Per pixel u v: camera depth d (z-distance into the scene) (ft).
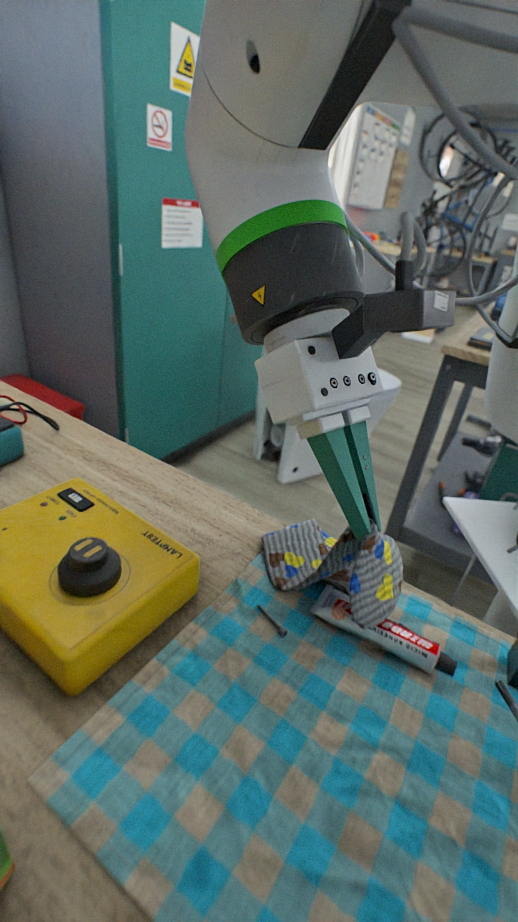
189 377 6.334
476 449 7.103
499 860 0.809
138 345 5.278
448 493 5.852
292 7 0.669
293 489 6.955
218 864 0.752
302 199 0.984
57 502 1.255
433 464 8.270
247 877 0.743
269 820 0.814
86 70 3.992
